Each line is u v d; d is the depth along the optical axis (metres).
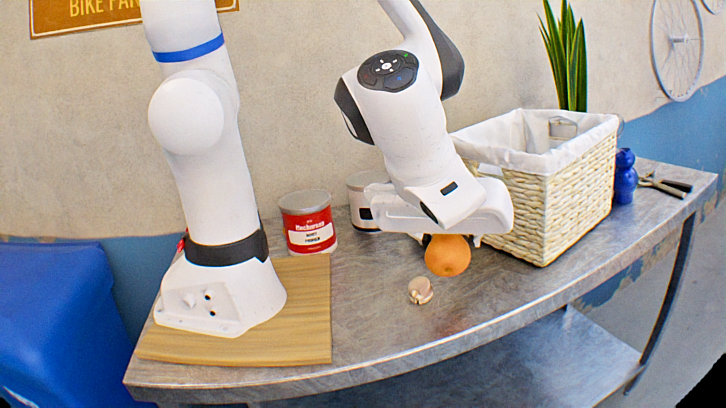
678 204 0.518
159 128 0.390
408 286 0.506
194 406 0.823
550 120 0.722
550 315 1.020
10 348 0.270
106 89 0.830
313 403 0.820
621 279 1.171
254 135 0.902
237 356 0.382
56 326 0.396
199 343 0.406
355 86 0.402
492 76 1.035
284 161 0.915
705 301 0.771
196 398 0.329
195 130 0.394
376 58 0.408
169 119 0.387
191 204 0.461
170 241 0.848
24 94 0.778
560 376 0.714
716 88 1.340
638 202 0.592
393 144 0.386
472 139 0.727
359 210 0.752
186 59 0.510
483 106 1.027
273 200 0.906
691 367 0.436
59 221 0.785
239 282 0.457
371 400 0.815
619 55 1.152
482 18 1.033
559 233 0.506
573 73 0.863
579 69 0.883
